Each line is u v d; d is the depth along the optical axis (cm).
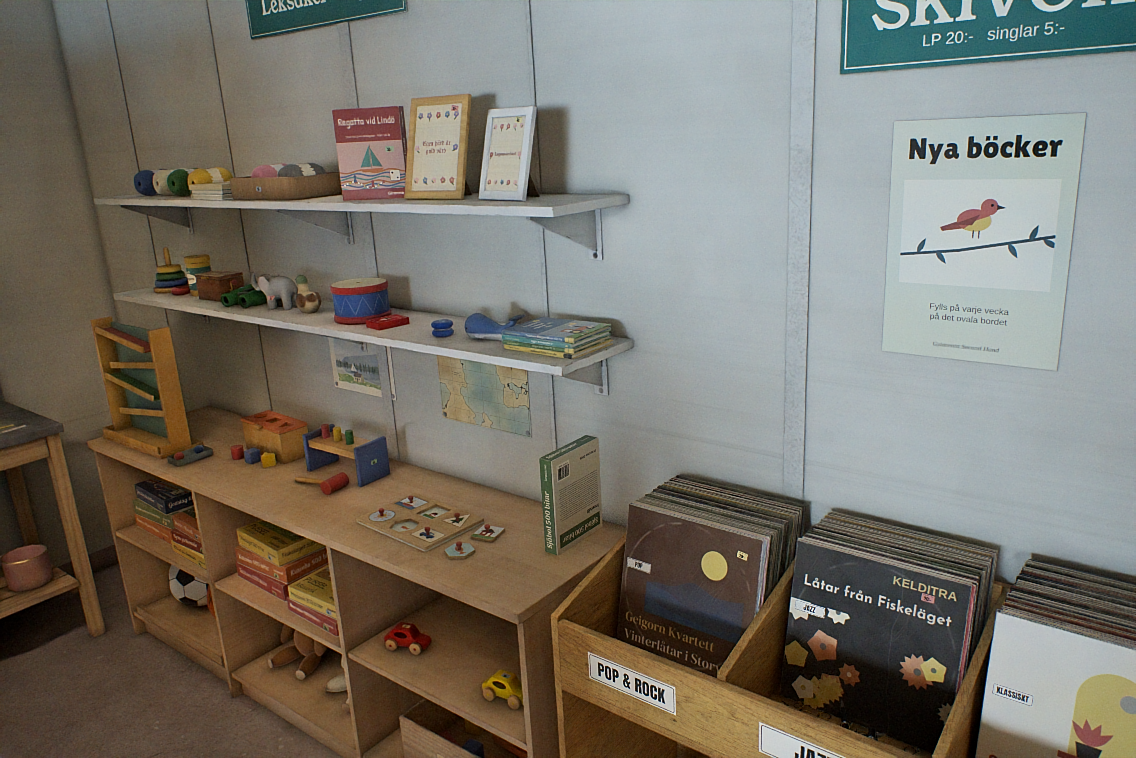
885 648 155.9
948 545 160.5
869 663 157.8
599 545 207.5
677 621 178.7
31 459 299.0
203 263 286.2
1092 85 133.2
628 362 203.0
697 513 179.1
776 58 162.7
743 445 189.1
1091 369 143.3
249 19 257.7
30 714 281.7
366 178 214.7
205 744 263.1
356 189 215.8
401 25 220.5
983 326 151.8
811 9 155.9
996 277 148.4
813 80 159.0
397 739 245.9
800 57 159.3
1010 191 143.7
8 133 326.0
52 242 343.1
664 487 192.6
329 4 234.4
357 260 256.1
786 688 168.1
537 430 227.5
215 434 301.9
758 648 161.6
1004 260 147.0
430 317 235.3
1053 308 144.2
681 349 192.8
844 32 153.4
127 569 317.8
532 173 206.3
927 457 164.3
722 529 171.4
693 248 184.3
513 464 236.7
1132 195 133.6
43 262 341.5
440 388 247.3
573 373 199.2
